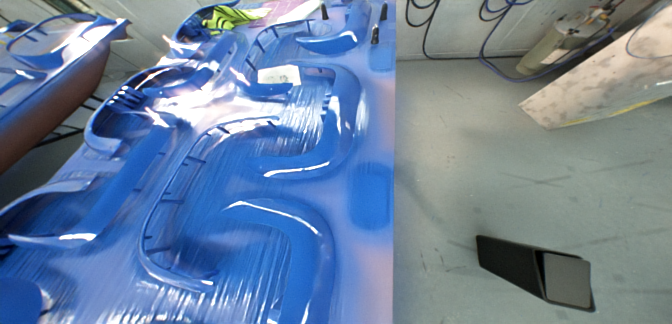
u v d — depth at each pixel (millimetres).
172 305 246
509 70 1324
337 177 306
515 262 620
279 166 299
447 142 1112
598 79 803
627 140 988
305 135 356
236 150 359
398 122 1226
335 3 597
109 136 423
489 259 748
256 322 227
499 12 1114
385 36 477
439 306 761
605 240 797
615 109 910
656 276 725
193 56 547
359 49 465
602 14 922
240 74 412
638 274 734
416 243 879
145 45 1622
